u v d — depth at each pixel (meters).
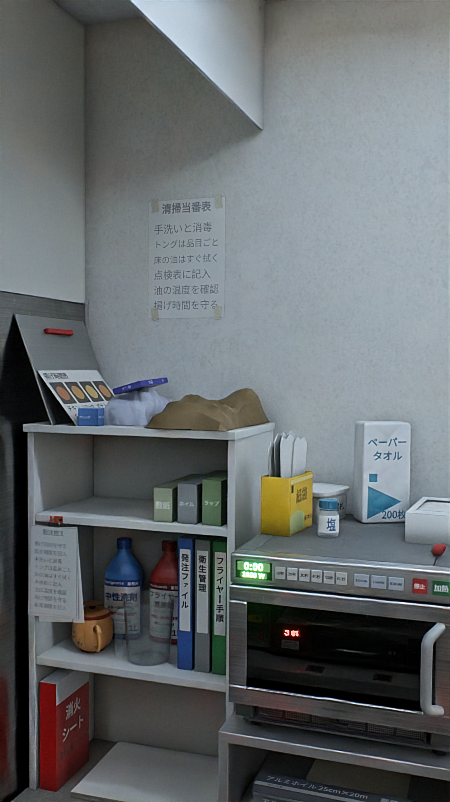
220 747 1.501
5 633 1.818
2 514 1.796
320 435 1.934
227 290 1.996
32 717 1.878
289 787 1.523
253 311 1.976
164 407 1.897
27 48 1.847
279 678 1.466
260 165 1.953
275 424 1.970
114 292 2.099
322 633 1.435
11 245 1.805
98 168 2.098
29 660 1.873
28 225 1.867
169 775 1.924
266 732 1.493
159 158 2.040
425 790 1.603
